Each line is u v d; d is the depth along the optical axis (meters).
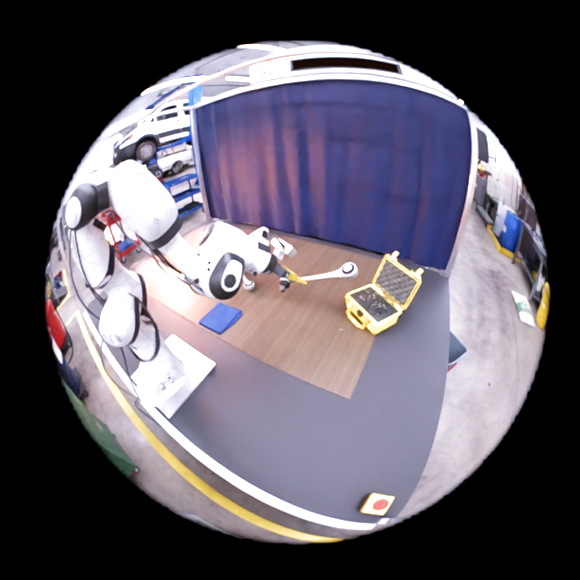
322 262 1.254
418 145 0.851
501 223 3.121
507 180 2.740
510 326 1.689
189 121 5.370
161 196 0.360
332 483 0.454
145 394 0.630
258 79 1.789
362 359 0.772
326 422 0.606
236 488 0.927
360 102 0.834
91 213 0.274
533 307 1.830
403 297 0.851
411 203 1.059
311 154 1.167
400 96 0.707
